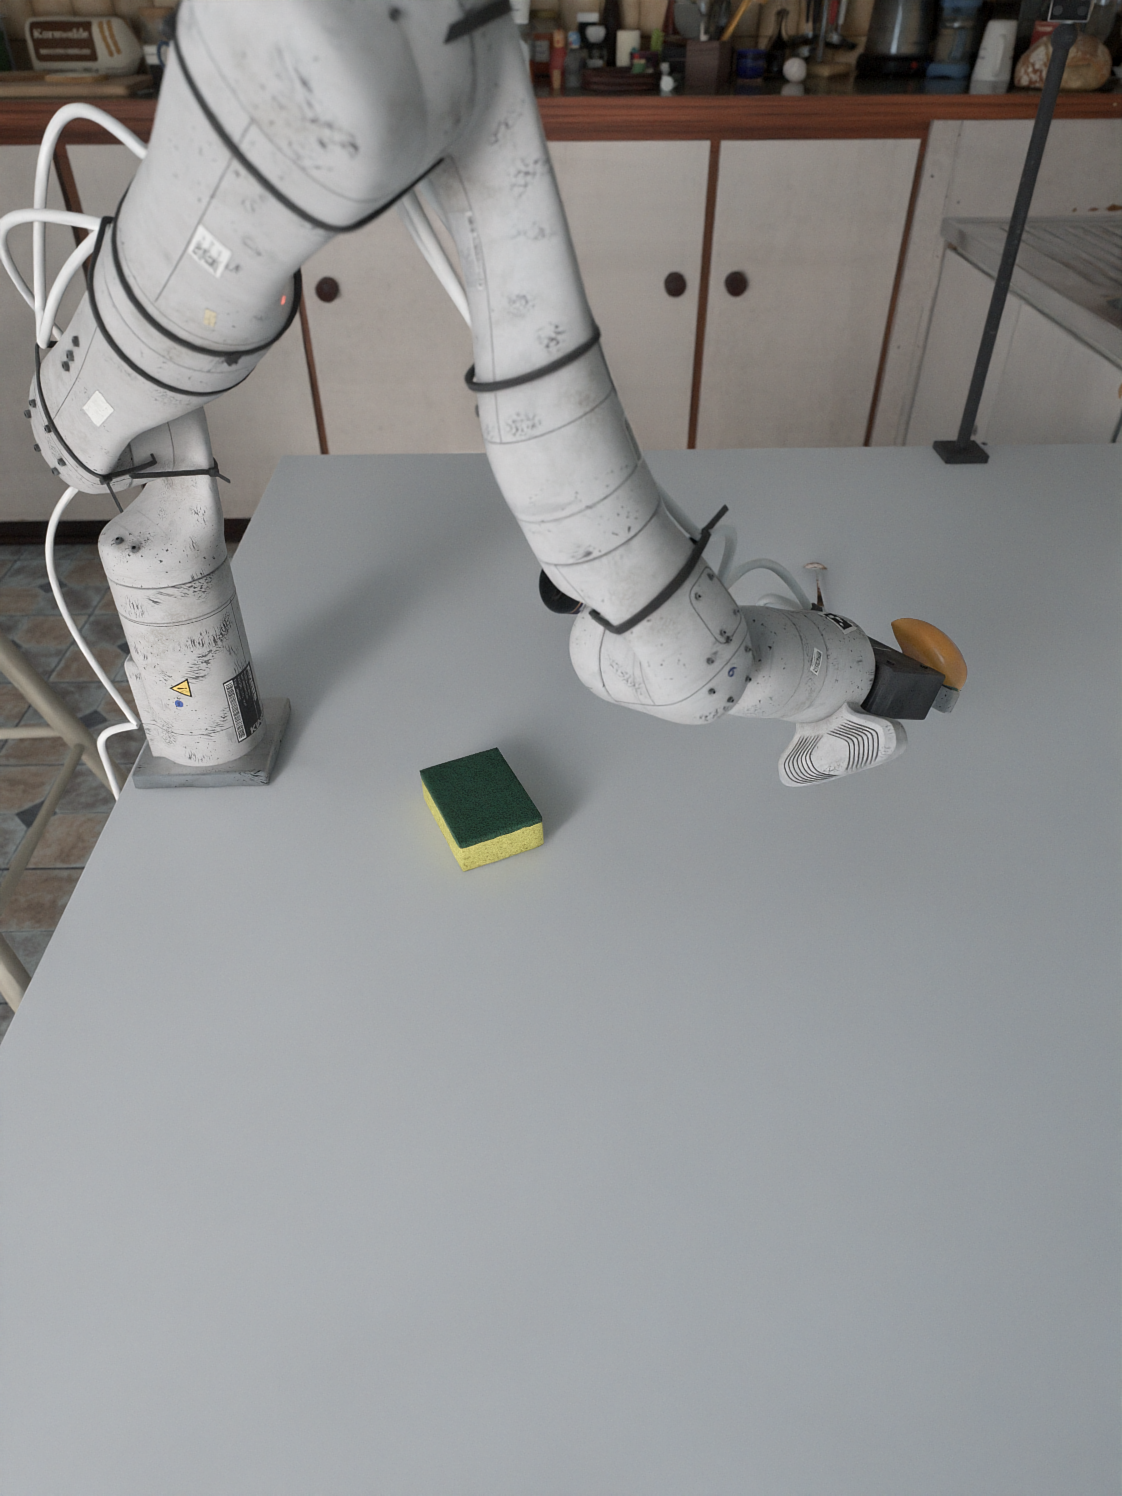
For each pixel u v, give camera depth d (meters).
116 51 2.423
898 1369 0.510
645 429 2.606
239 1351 0.517
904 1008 0.684
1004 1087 0.636
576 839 0.815
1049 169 2.248
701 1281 0.544
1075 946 0.726
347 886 0.775
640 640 0.514
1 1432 0.489
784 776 0.689
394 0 0.334
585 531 0.480
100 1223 0.570
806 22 2.470
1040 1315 0.530
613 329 2.452
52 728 1.846
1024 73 2.209
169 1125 0.617
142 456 0.701
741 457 1.431
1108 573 1.160
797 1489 0.470
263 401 2.541
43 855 1.843
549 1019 0.678
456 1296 0.538
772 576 1.158
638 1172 0.593
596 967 0.712
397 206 0.499
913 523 1.264
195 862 0.796
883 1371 0.509
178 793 0.862
